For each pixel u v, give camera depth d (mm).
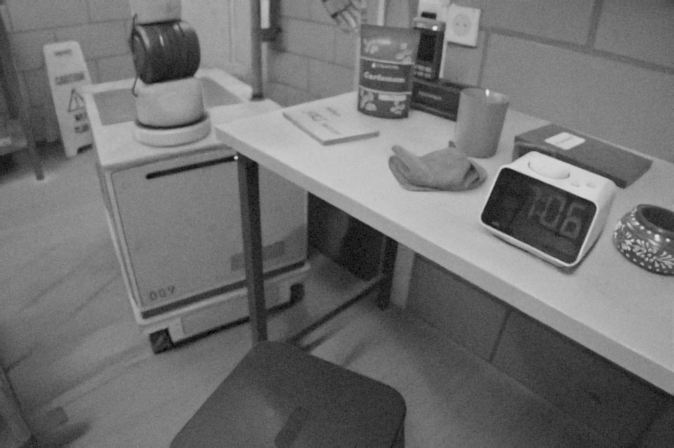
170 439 989
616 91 779
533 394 1147
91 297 1397
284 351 666
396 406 587
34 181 2086
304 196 1231
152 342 1166
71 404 1040
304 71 2747
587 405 1035
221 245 1147
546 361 1092
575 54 814
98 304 1372
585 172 477
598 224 443
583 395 1036
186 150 976
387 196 571
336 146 707
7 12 2149
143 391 1101
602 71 787
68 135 2326
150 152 945
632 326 373
